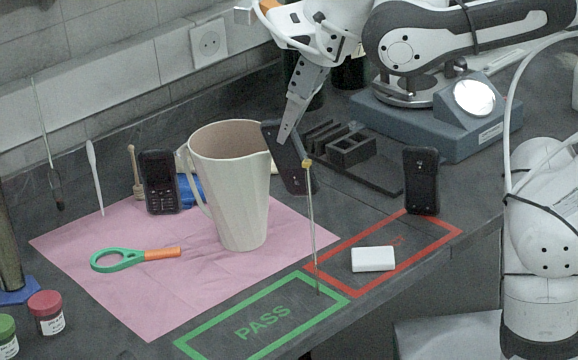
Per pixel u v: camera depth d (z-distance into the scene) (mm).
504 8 1273
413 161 1762
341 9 1388
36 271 1768
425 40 1297
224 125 1754
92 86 1945
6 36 1854
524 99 2154
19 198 1959
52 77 1884
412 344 1728
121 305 1663
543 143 1480
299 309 1616
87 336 1603
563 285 1458
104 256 1785
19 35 1870
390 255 1691
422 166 1760
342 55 1438
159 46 2015
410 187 1790
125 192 1969
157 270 1736
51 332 1600
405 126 2011
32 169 1957
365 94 2110
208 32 2071
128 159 2080
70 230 1868
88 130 2035
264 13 1472
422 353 1707
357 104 2096
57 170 1994
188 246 1791
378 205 1853
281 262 1724
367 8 1398
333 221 1821
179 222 1859
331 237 1775
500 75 2260
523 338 1502
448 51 1310
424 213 1806
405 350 1717
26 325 1641
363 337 2413
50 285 1729
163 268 1740
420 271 1694
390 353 2354
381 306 2309
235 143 1765
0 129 1848
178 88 2147
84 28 1954
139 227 1857
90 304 1674
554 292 1455
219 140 1758
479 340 1723
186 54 2065
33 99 1872
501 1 1277
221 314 1621
